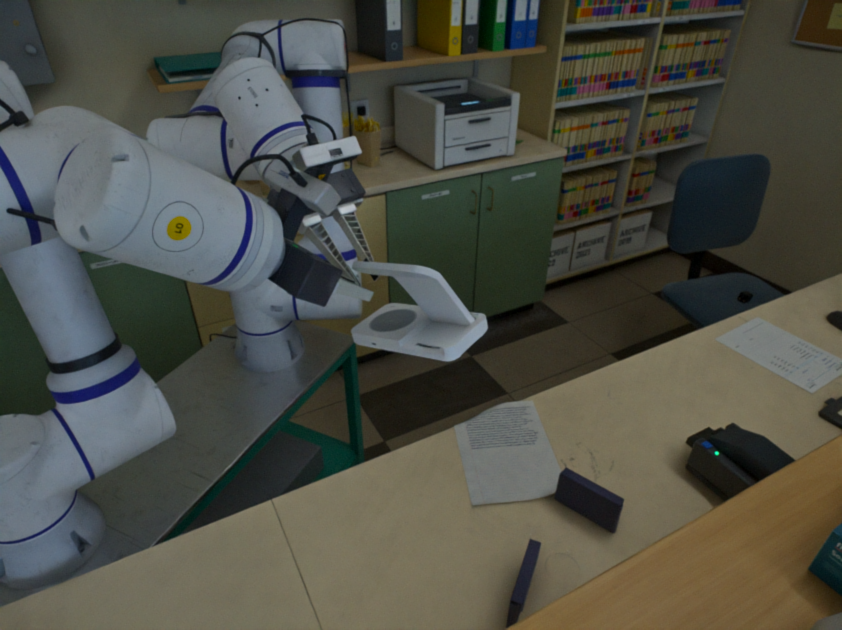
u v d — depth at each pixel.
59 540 1.076
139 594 1.015
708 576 0.681
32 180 0.483
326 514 1.153
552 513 1.155
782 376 1.507
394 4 2.082
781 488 0.788
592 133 2.812
